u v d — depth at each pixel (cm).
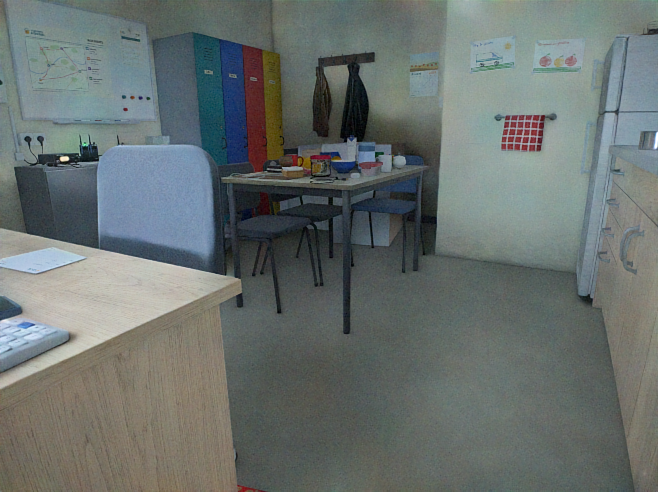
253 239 228.2
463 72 294.1
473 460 124.5
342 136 467.8
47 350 45.8
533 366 174.5
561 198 282.5
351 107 450.2
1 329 47.4
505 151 293.1
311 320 221.8
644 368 102.8
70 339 48.3
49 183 256.7
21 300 60.1
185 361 61.7
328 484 116.8
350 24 444.6
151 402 56.9
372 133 462.6
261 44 479.0
